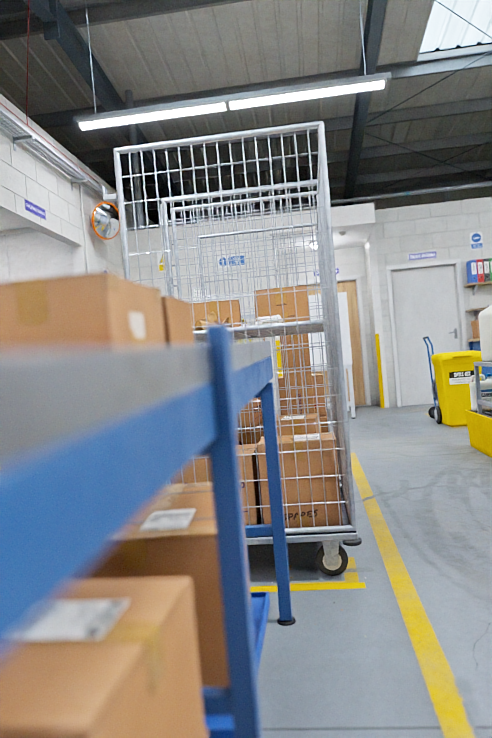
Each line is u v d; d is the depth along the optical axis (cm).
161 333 111.4
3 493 24.6
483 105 881.4
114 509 37.5
